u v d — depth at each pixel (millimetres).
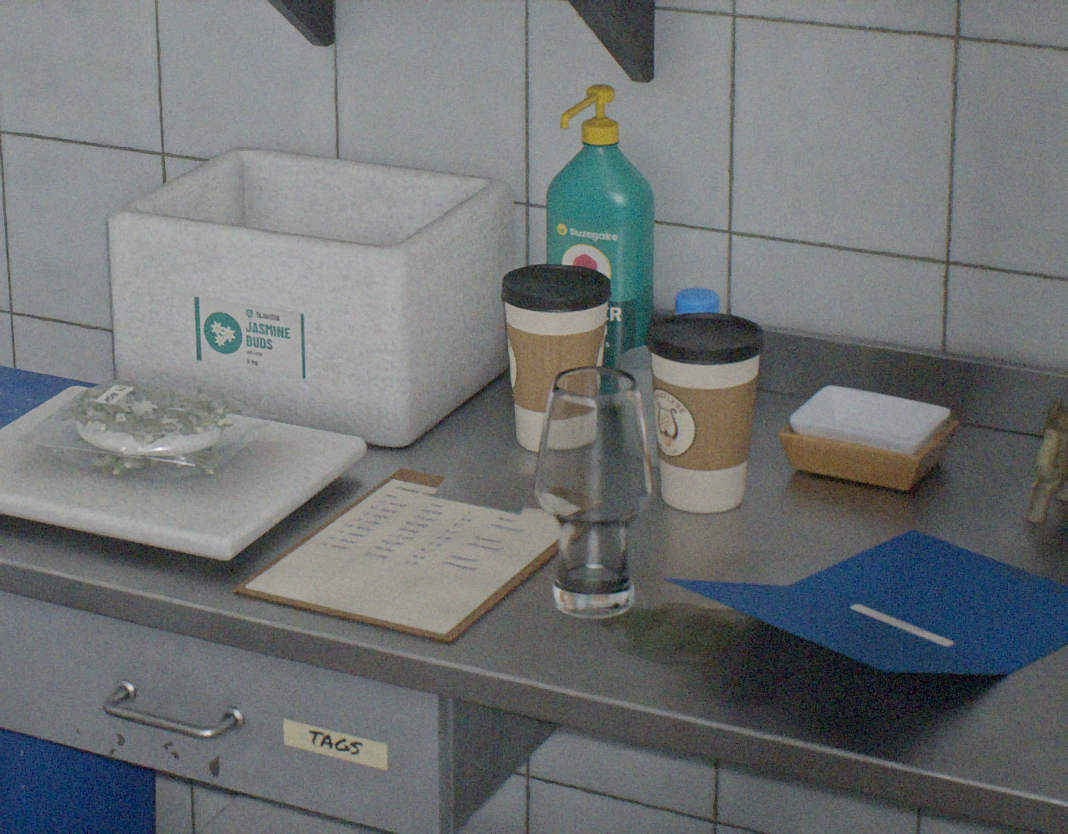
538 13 2580
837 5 2424
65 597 2251
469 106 2646
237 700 2207
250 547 2278
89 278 2944
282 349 2485
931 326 2461
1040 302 2401
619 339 2518
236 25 2758
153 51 2819
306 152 2757
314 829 2709
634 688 2019
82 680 2287
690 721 1974
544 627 2118
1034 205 2380
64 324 2979
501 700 2055
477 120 2645
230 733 2220
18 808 2641
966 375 2440
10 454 2403
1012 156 2378
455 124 2659
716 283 2561
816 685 2009
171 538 2244
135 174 2874
